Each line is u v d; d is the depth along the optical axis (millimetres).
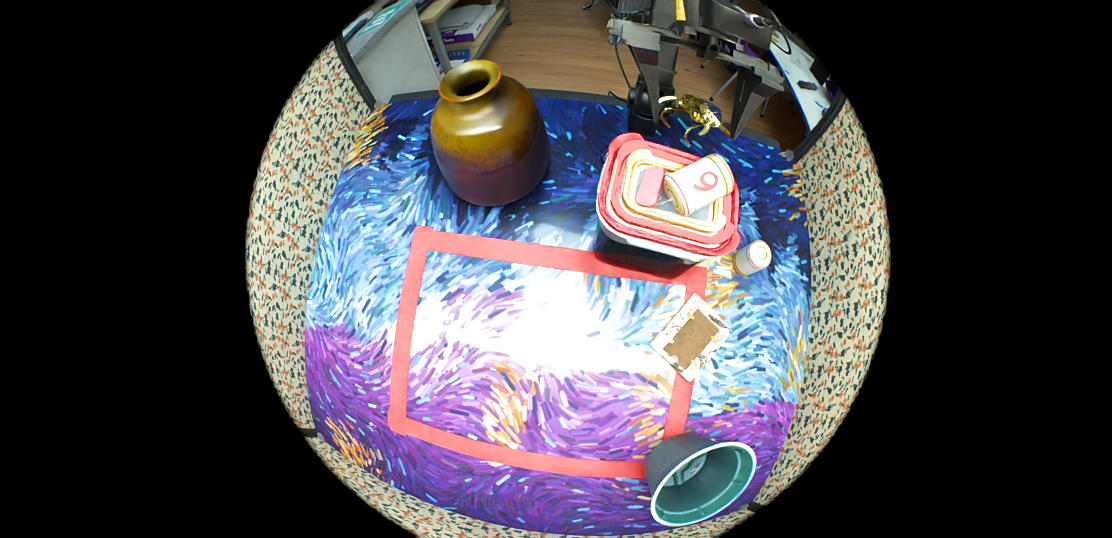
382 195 579
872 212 298
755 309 522
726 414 473
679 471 440
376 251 549
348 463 398
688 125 621
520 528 408
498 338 512
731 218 365
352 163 604
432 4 837
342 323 511
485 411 480
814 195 536
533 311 524
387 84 783
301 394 426
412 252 548
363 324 512
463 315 521
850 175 375
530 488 440
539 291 532
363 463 426
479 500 427
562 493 438
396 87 843
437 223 562
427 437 461
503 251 549
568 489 441
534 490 439
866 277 321
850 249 391
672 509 334
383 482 413
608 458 458
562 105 629
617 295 531
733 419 469
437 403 481
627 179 367
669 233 359
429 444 458
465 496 428
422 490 424
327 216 570
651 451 455
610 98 639
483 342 510
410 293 529
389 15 560
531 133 427
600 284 535
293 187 425
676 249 377
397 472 432
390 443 451
